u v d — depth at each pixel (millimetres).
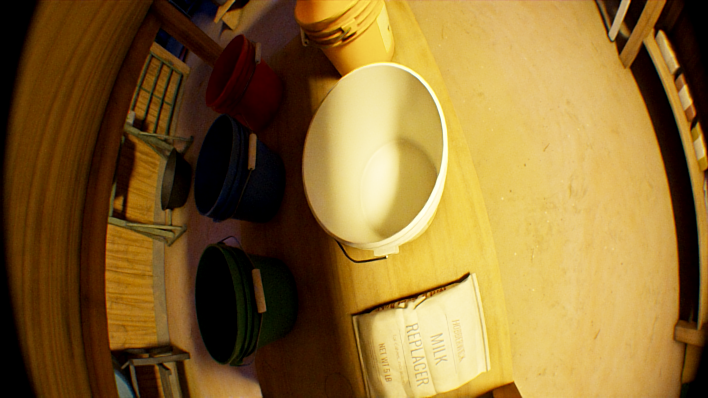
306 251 612
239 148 494
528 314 502
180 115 1965
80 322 114
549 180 530
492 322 395
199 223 1272
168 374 808
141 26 343
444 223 477
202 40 610
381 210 530
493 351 381
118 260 1054
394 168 535
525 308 510
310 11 528
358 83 371
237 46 653
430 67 549
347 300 540
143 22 348
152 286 1386
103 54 107
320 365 539
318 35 465
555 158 527
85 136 125
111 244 1001
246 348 413
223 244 468
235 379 927
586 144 468
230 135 611
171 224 1571
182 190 1347
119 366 629
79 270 146
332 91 363
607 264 378
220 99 567
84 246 174
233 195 500
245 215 585
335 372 518
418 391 373
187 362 1193
